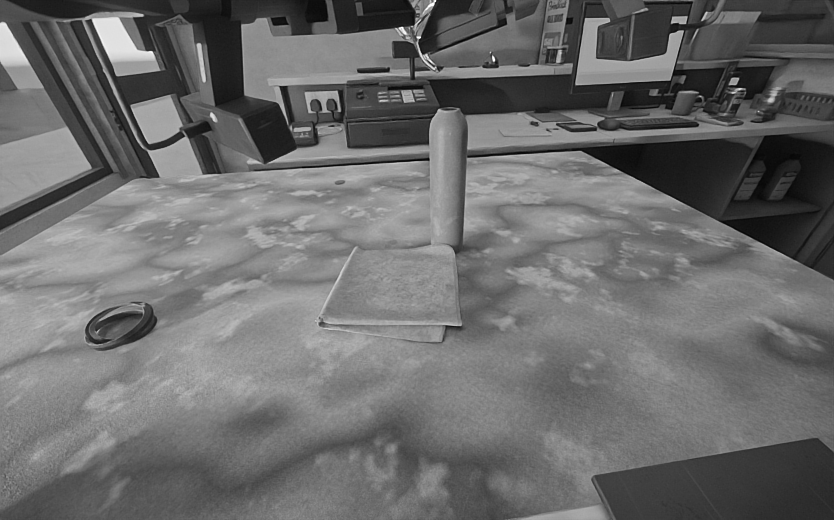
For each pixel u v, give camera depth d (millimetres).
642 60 1529
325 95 1528
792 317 428
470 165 982
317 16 240
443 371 371
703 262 536
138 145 2203
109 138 1949
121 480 284
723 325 419
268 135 201
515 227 651
